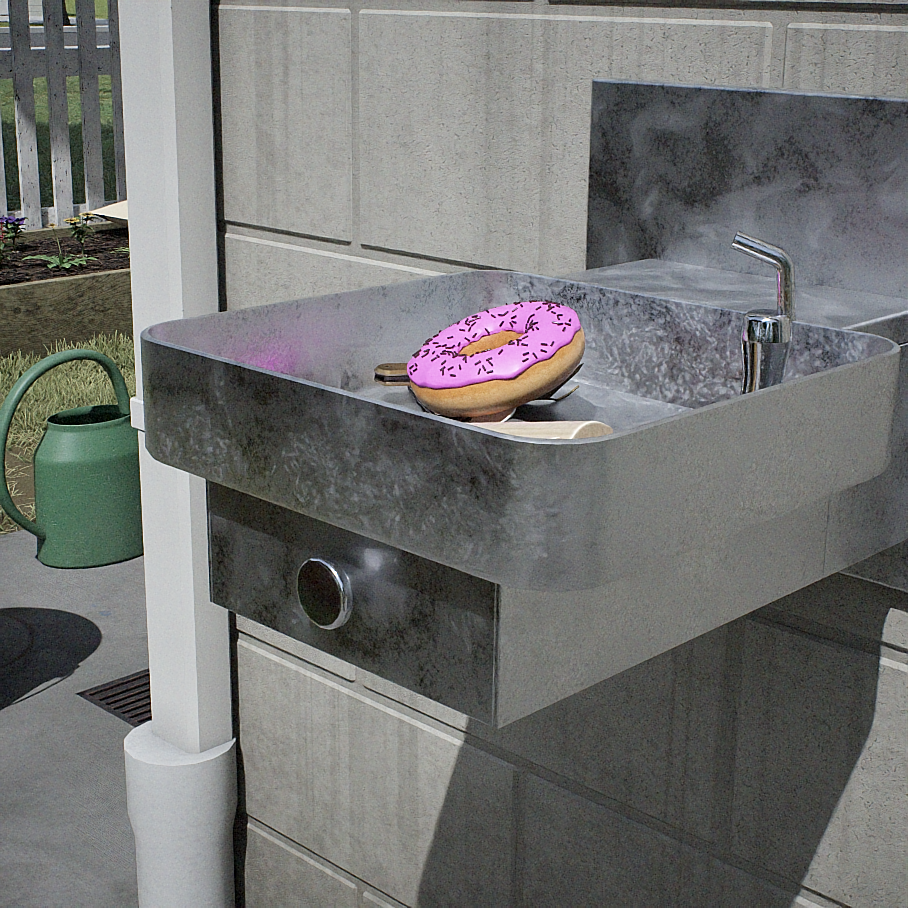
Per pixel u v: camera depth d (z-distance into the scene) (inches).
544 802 51.56
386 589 30.40
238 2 54.65
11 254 191.42
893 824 42.18
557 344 34.62
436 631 29.62
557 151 45.78
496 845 53.67
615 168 43.79
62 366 166.90
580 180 45.40
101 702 91.92
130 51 55.09
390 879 58.20
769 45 40.29
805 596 42.75
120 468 112.09
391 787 57.08
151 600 61.16
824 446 31.41
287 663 60.17
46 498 111.19
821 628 42.75
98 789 82.02
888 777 42.00
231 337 35.96
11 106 479.71
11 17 199.35
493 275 41.29
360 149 51.61
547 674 29.70
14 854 75.83
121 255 191.85
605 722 48.97
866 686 41.92
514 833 53.02
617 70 43.70
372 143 51.15
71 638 100.71
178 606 59.91
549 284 40.45
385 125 50.57
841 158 38.83
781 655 43.68
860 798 42.76
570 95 45.04
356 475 29.13
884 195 38.21
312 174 53.50
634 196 43.52
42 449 110.97
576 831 50.78
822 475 31.59
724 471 28.99
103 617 104.08
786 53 39.91
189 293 56.55
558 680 29.99
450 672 29.57
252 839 64.17
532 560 26.61
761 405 29.43
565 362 34.79
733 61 41.03
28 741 87.07
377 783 57.61
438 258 50.15
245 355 36.37
